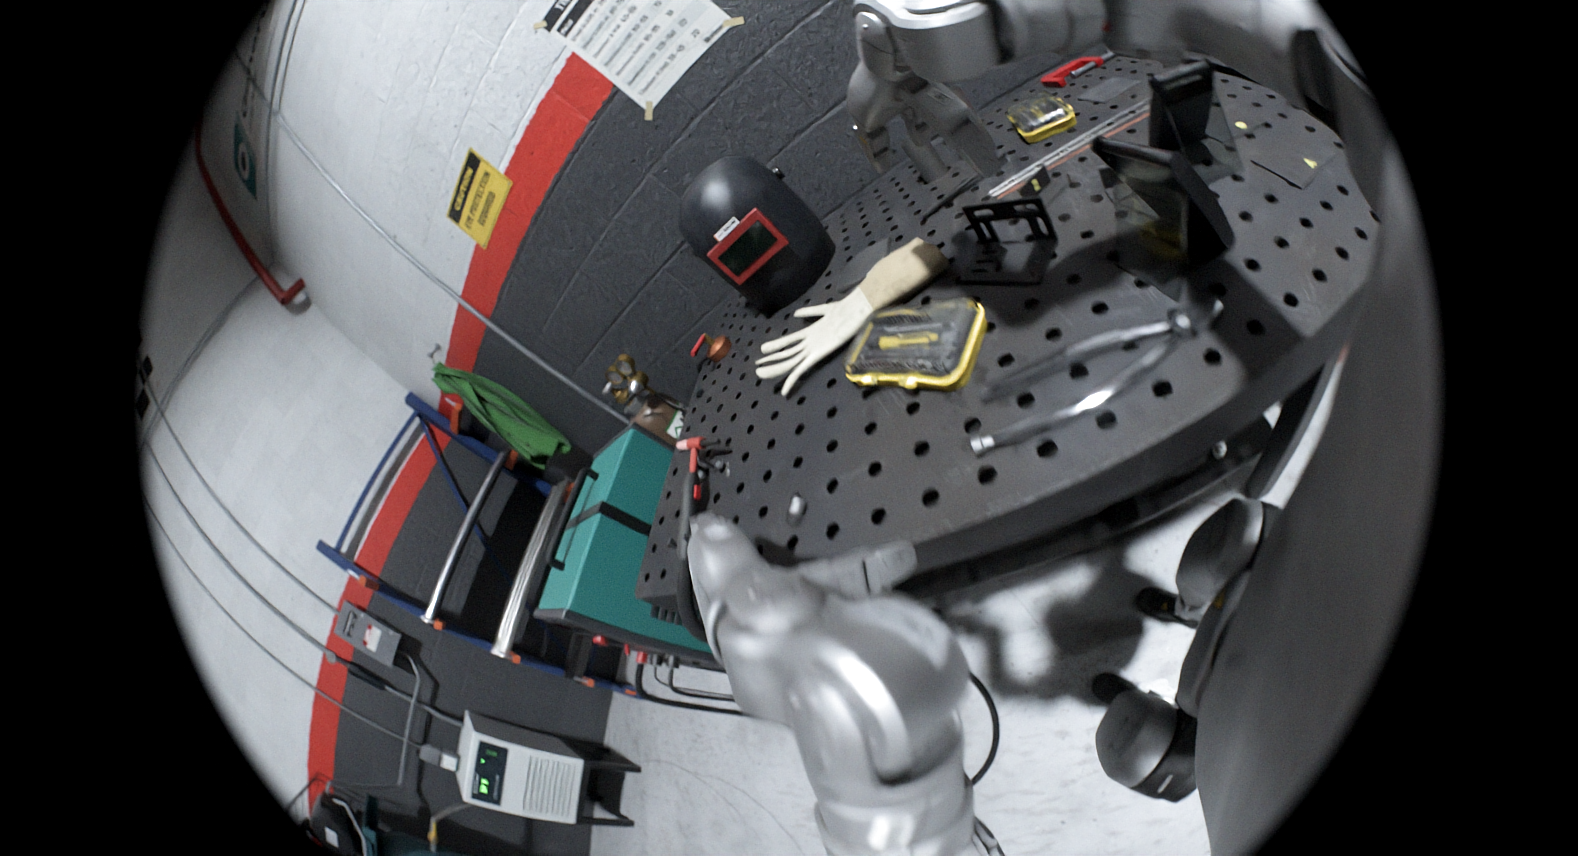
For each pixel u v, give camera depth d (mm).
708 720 1245
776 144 793
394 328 1239
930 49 142
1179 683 150
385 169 708
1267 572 70
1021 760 550
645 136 777
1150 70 315
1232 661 66
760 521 419
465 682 1157
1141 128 296
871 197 787
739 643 121
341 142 563
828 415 454
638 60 635
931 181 623
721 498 503
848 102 267
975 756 632
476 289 1101
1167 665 452
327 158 579
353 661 711
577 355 1315
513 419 1472
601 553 714
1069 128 410
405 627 1058
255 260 611
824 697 87
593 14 534
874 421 387
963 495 269
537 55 585
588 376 1392
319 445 1007
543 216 921
